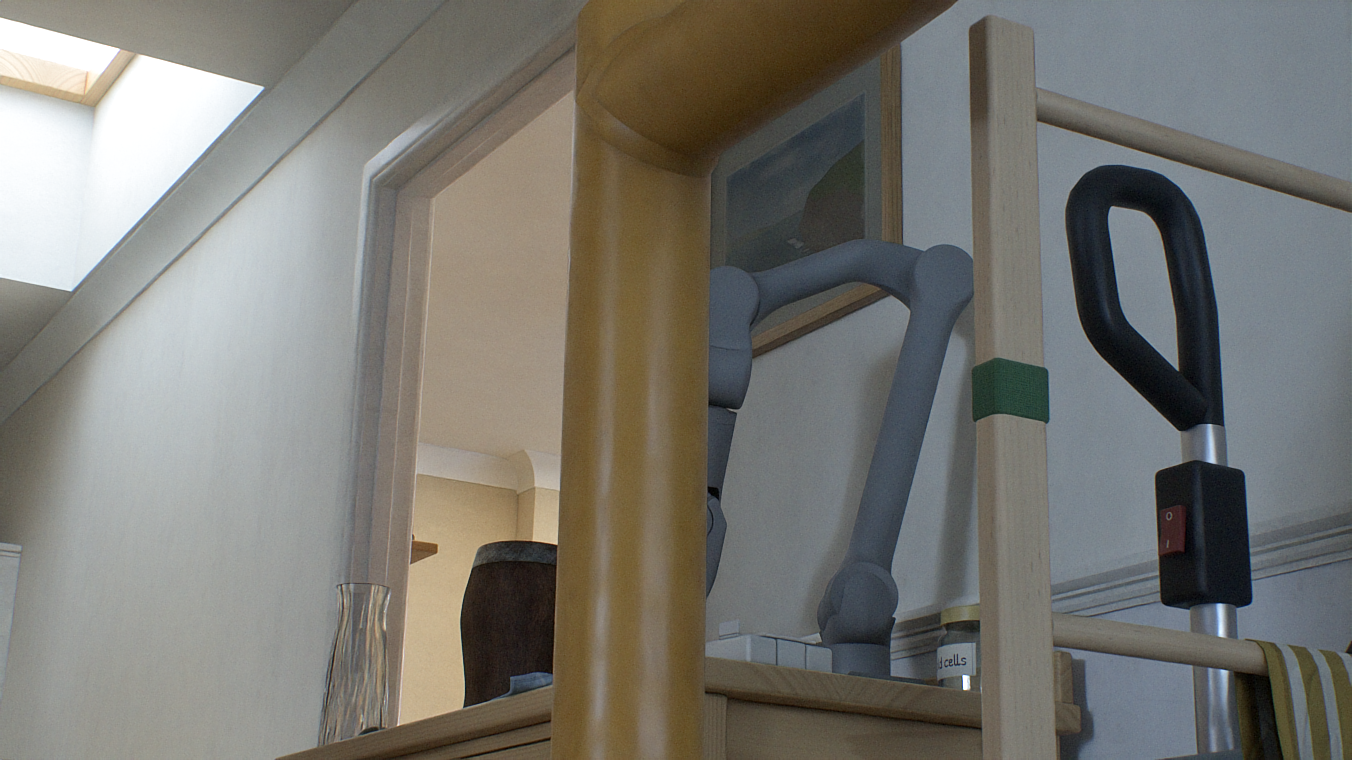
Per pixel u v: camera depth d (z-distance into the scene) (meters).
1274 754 1.034
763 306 2.022
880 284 2.062
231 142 4.412
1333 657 1.046
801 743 1.705
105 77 5.374
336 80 4.016
